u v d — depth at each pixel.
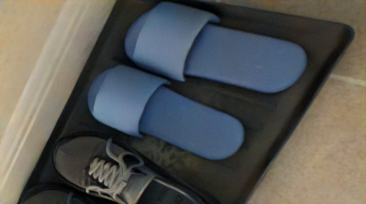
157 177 0.478
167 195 0.517
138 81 0.525
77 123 0.651
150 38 0.512
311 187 0.457
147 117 0.557
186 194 0.455
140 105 0.517
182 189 0.460
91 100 0.618
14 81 0.527
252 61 0.478
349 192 0.436
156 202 0.525
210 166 0.522
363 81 0.437
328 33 0.452
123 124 0.549
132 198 0.473
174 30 0.493
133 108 0.522
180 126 0.526
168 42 0.500
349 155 0.439
